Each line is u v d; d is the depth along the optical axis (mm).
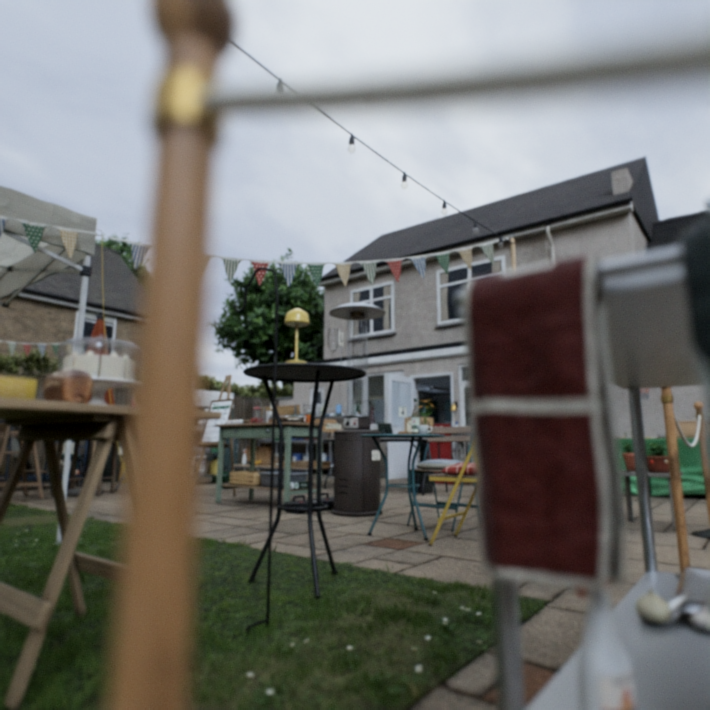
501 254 11282
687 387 8857
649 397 9186
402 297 12750
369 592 2268
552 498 625
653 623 1200
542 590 2312
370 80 243
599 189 11221
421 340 12236
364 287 13498
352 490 4753
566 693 872
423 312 12314
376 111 249
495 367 695
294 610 2018
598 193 10930
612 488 645
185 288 318
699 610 1213
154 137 343
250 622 1880
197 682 1403
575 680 920
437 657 1572
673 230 11558
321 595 2118
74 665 1510
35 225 3395
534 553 621
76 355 1657
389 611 1948
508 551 633
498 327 702
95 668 1464
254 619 1882
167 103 331
